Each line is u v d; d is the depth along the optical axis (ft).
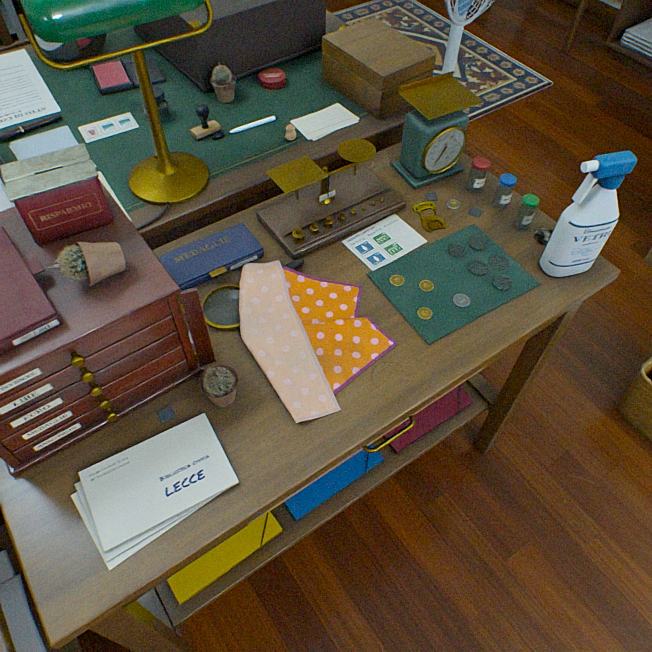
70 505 2.337
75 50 4.100
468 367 2.781
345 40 3.915
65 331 2.087
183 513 2.312
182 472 2.398
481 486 4.925
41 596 2.129
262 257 3.199
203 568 3.770
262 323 2.873
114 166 3.554
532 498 4.869
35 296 2.089
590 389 5.536
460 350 2.841
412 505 4.813
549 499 4.867
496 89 8.695
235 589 4.390
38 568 2.188
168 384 2.646
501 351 2.866
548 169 7.582
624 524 4.750
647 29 8.989
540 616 4.317
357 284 3.092
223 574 3.787
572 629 4.268
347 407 2.635
